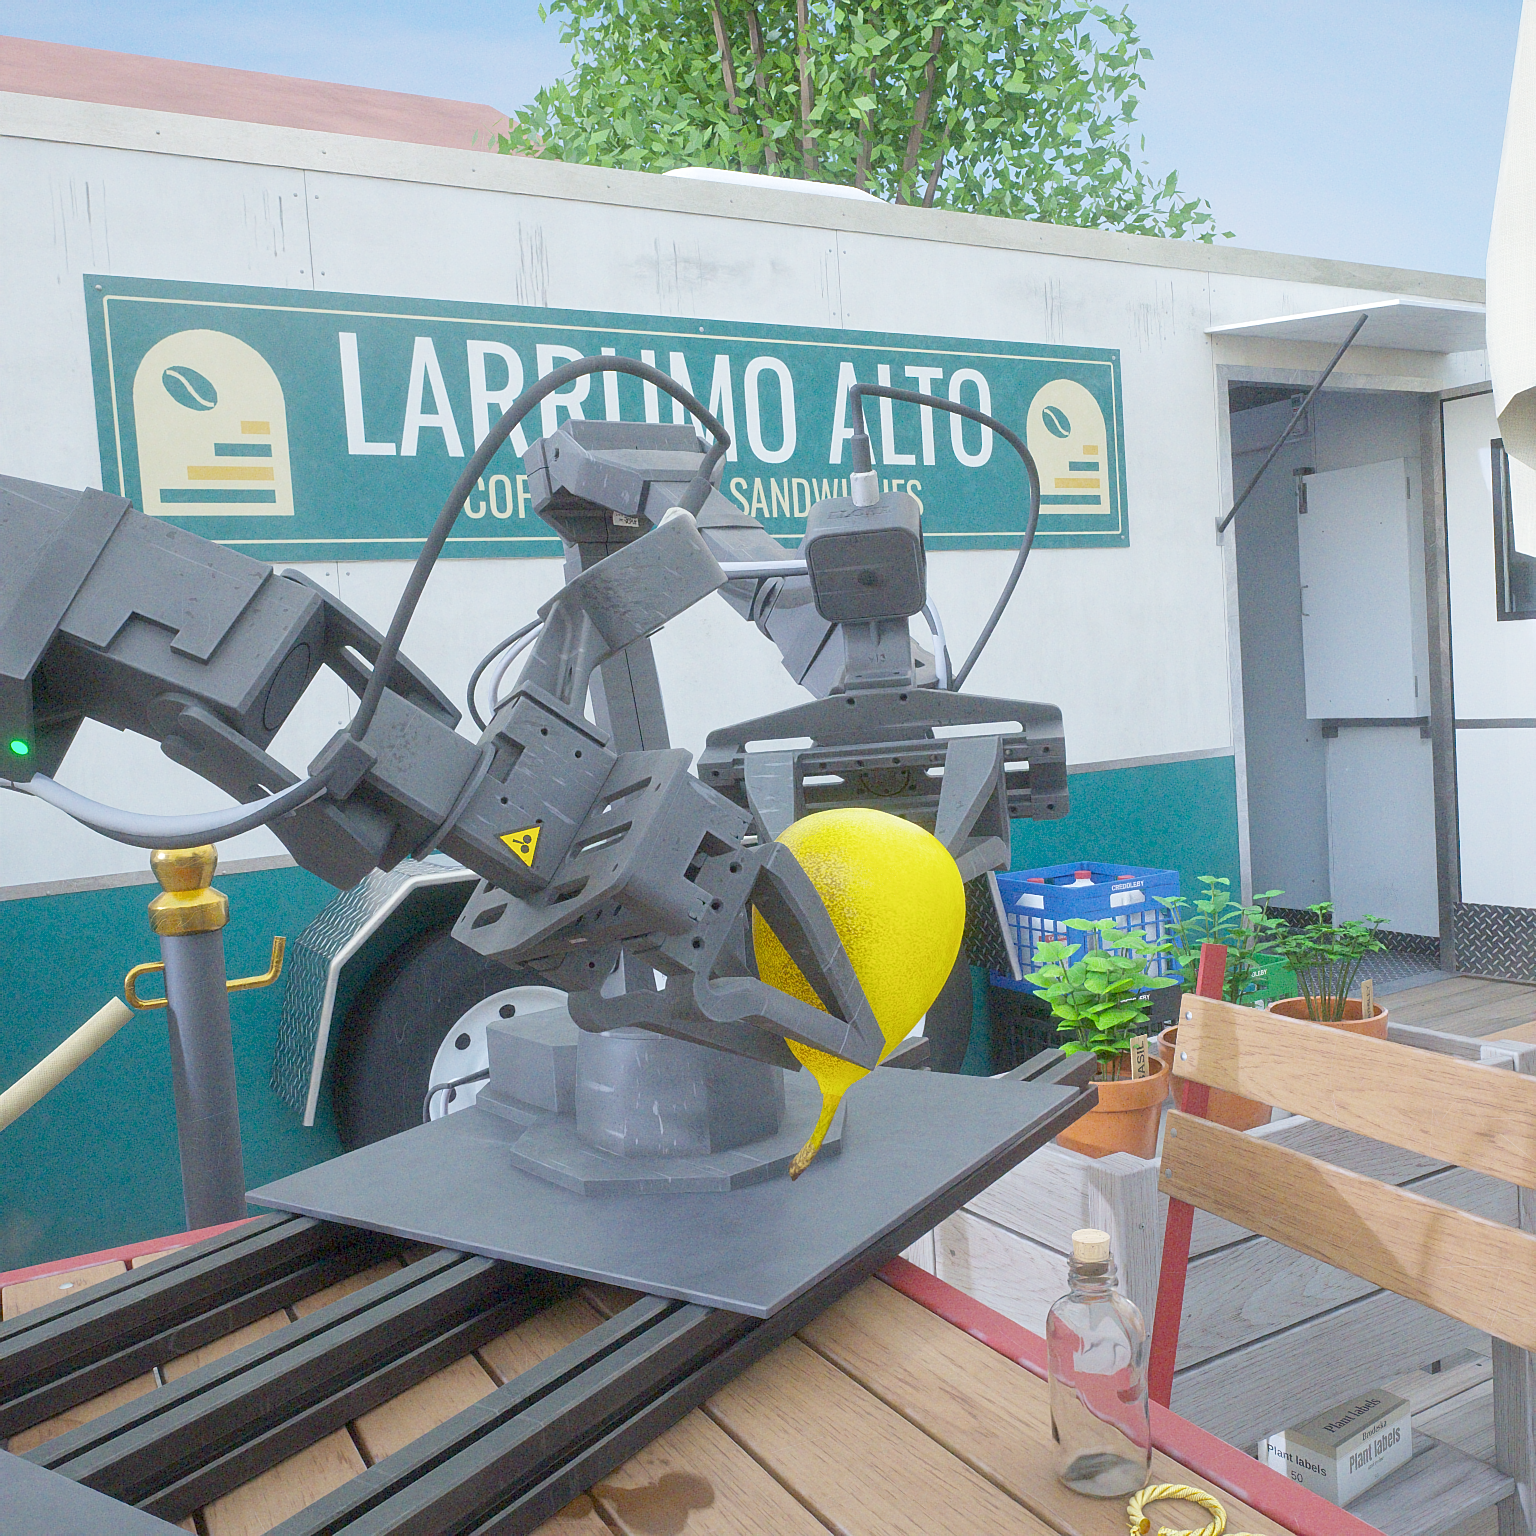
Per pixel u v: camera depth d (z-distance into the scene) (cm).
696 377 325.1
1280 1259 140.6
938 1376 69.7
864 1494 60.1
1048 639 378.4
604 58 1156.7
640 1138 87.5
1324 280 427.4
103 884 267.1
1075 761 383.8
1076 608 383.0
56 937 263.6
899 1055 113.2
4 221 257.3
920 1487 60.4
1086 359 382.0
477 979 275.3
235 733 38.1
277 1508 62.0
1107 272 386.1
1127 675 392.4
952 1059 331.5
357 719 38.9
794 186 412.4
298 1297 83.3
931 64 1070.3
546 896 41.2
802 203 338.2
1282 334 408.4
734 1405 68.2
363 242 288.7
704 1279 71.1
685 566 44.7
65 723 40.8
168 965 118.5
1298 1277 141.9
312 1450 66.7
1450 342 428.9
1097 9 995.8
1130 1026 151.9
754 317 333.1
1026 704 60.2
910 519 59.1
